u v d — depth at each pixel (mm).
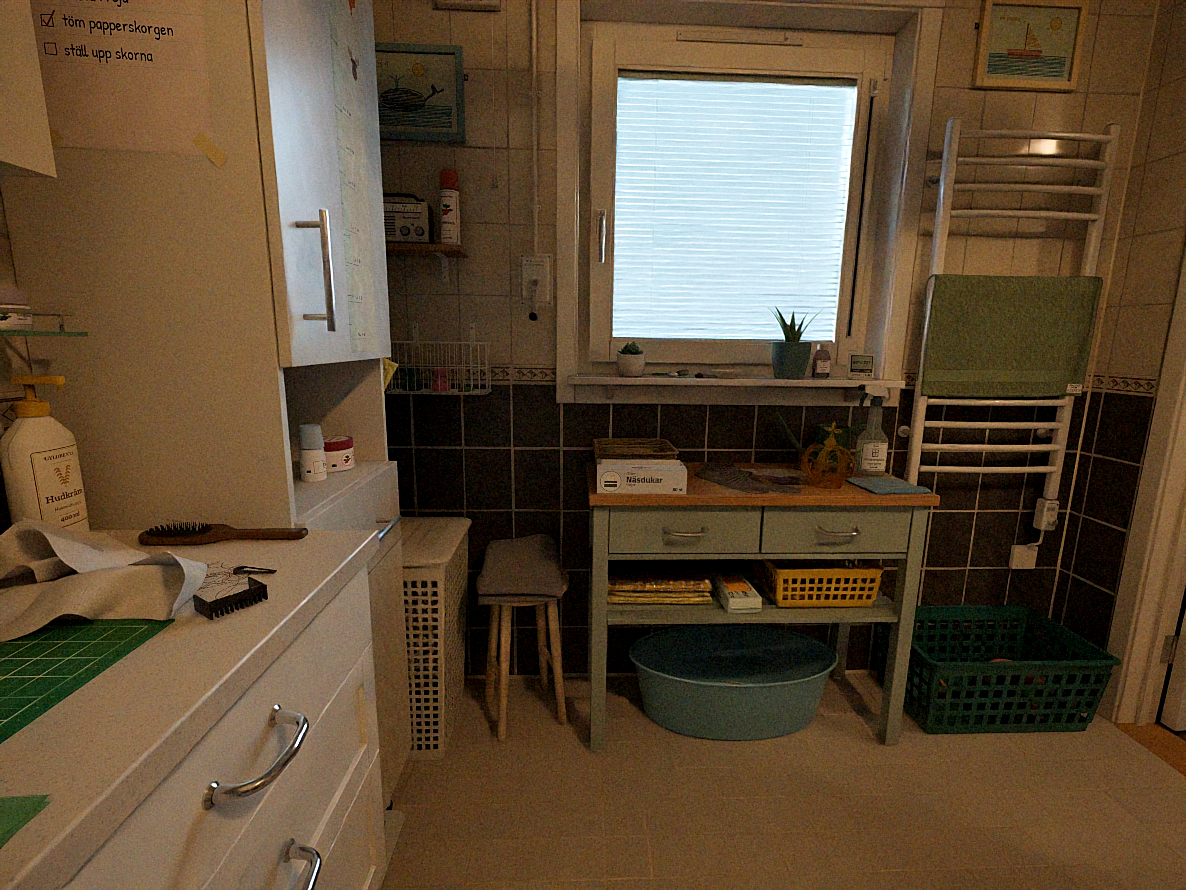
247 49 687
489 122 1536
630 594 1533
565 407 1691
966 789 1410
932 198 1628
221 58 688
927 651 1903
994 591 1872
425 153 1543
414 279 1603
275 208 724
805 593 1515
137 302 736
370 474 1088
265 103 701
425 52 1482
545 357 1661
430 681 1421
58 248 719
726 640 1822
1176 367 1493
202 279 734
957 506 1809
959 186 1538
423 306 1618
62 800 320
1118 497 1662
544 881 1155
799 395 1706
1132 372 1623
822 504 1383
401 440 1687
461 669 1673
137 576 543
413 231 1488
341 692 697
